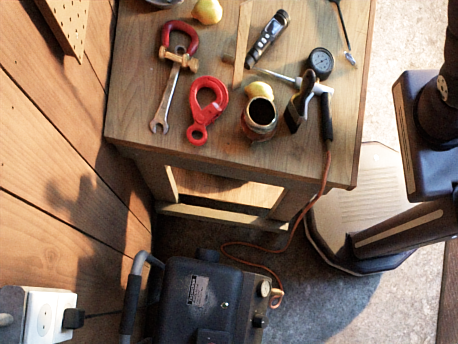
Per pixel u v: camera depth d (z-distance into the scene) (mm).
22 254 558
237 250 1808
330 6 967
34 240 590
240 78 878
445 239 1242
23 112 518
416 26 2015
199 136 896
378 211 1704
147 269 1606
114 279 1091
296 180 1000
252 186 1585
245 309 1067
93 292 912
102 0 758
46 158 598
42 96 564
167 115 878
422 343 2053
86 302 869
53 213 646
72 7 569
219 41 903
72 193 717
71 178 704
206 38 896
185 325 924
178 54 871
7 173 496
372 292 1978
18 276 554
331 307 1925
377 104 1968
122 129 855
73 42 586
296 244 1877
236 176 1021
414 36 2013
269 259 1845
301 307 1888
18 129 510
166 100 870
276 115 828
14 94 492
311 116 960
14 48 480
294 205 1377
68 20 561
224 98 889
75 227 754
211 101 901
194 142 874
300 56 951
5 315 499
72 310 635
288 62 944
